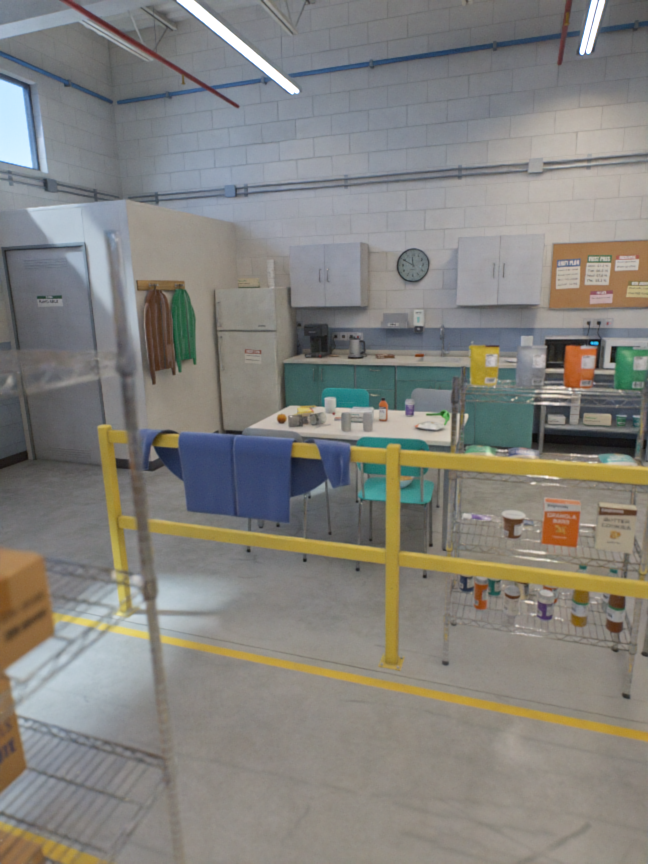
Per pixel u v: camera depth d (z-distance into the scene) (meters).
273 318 6.062
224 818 1.822
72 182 6.254
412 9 5.533
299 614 2.973
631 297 5.502
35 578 0.920
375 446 3.209
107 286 5.099
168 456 2.761
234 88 6.277
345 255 5.999
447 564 2.358
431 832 1.759
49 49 5.838
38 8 4.381
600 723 2.180
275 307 6.089
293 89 5.569
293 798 1.890
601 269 5.528
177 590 3.239
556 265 5.648
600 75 5.170
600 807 1.828
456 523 2.713
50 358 0.970
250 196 6.511
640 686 2.377
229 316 6.222
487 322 6.001
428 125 5.735
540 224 5.620
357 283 6.028
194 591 3.224
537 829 1.759
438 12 5.468
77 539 3.944
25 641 0.908
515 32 5.303
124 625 2.906
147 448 2.661
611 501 4.417
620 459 2.266
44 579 0.938
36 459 5.891
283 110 6.162
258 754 2.075
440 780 1.947
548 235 5.620
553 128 5.390
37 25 4.450
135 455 1.087
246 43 4.532
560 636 2.733
